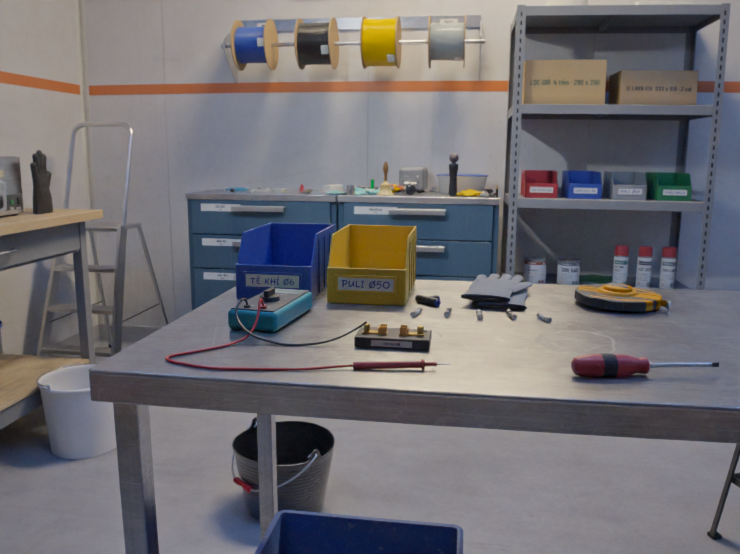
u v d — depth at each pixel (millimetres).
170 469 2338
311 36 3118
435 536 1332
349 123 3445
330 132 3469
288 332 1014
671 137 3221
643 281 3026
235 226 3119
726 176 3215
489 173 3386
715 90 2742
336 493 2186
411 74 3353
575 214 3359
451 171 2938
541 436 2645
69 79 3494
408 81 3360
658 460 2431
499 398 756
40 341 3128
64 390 2326
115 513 2040
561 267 3088
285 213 3071
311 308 1174
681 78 2848
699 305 1220
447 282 1426
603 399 741
